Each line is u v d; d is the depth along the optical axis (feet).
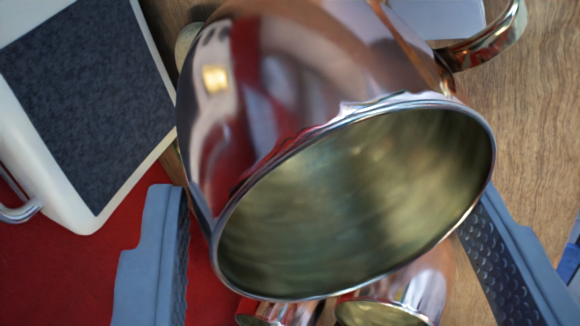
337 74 0.257
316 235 0.487
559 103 0.633
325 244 0.477
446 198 0.420
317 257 0.461
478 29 0.518
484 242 0.364
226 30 0.329
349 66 0.260
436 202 0.433
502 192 0.851
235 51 0.304
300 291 0.413
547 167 0.742
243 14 0.330
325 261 0.457
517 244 0.322
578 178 0.713
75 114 0.719
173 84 1.075
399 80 0.255
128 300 0.250
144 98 0.894
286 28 0.295
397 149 0.507
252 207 0.490
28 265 0.937
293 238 0.478
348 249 0.469
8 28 0.552
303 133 0.240
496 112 0.723
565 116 0.643
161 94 0.943
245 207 0.482
